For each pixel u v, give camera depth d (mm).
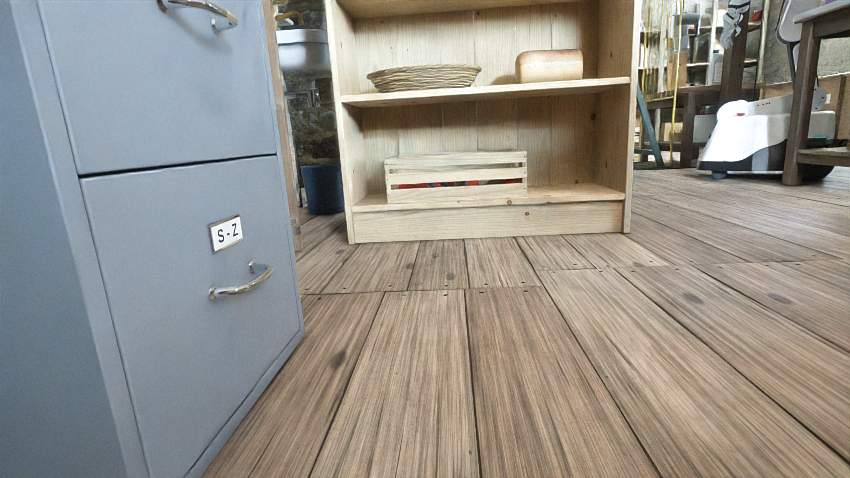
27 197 344
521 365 716
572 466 497
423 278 1185
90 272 368
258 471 518
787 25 2487
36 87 327
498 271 1205
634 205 2052
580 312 909
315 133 3620
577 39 1717
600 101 1716
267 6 1377
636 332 806
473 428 572
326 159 3665
